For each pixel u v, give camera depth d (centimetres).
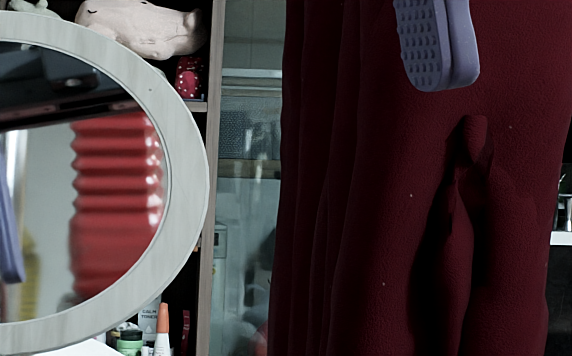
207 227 352.0
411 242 66.7
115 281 61.5
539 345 69.6
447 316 68.2
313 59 96.4
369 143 64.6
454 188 65.9
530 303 68.5
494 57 63.8
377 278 66.7
